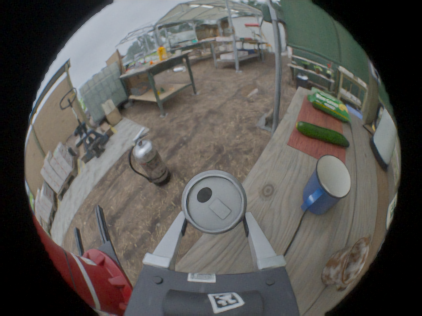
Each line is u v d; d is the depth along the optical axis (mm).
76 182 1474
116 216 1067
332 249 147
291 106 431
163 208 1079
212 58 4616
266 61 3717
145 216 1049
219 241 217
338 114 336
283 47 5620
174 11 2132
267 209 238
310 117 380
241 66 3287
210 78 2783
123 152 1629
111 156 1639
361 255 65
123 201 1165
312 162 279
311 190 195
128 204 1140
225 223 130
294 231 199
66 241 791
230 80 2546
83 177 1505
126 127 2048
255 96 1978
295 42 470
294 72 2478
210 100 2055
